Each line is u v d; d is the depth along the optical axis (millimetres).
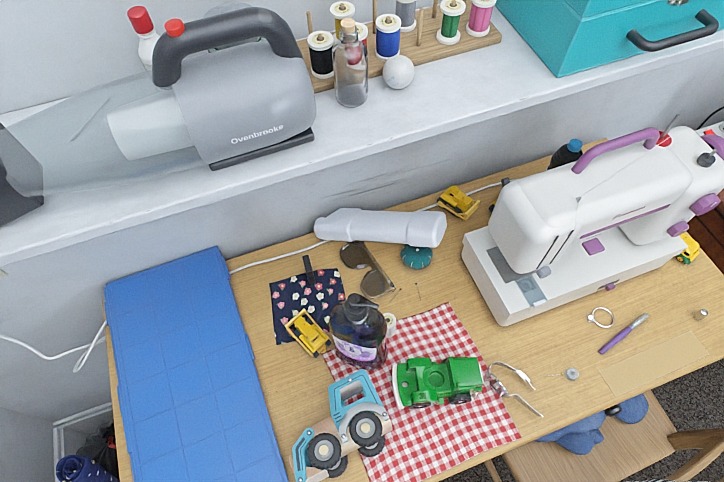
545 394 818
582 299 906
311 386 832
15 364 1048
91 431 1500
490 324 884
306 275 940
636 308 894
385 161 924
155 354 840
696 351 850
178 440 769
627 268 840
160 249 898
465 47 602
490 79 584
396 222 887
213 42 419
